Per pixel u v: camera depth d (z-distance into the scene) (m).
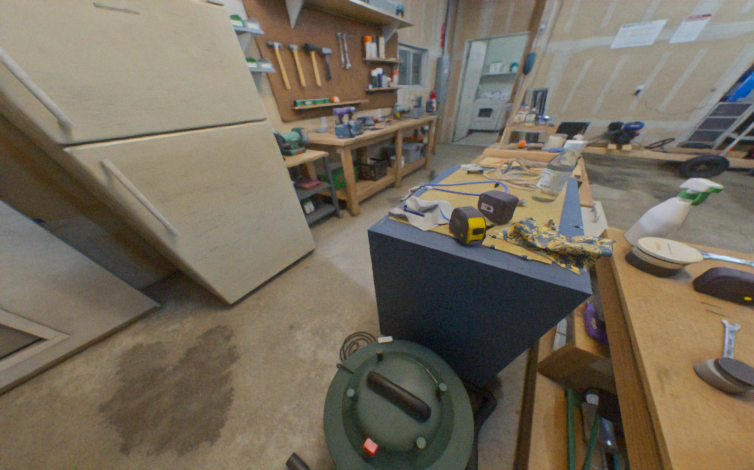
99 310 1.148
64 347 1.097
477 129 6.078
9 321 0.928
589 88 3.450
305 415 0.893
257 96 1.021
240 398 0.952
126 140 0.747
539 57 3.291
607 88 3.359
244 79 0.955
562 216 0.601
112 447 0.833
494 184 0.804
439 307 0.650
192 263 1.053
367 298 1.383
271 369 1.048
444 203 0.660
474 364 0.772
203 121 0.893
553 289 0.411
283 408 0.916
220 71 0.879
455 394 0.623
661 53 2.935
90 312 1.124
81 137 0.668
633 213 2.127
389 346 0.748
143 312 1.307
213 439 0.841
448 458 0.516
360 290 1.441
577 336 0.686
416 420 0.502
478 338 0.651
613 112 3.484
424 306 0.690
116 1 0.633
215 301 1.411
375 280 0.748
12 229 0.855
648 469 0.340
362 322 1.241
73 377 1.052
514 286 0.454
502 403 0.901
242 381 1.009
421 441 0.431
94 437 0.860
